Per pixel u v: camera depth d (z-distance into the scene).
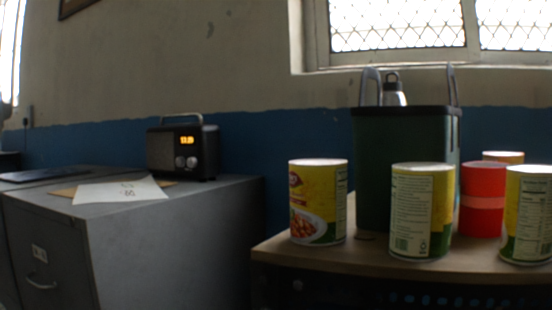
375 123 0.496
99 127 1.537
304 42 1.150
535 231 0.309
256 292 0.462
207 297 0.899
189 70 1.257
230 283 0.986
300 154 1.078
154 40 1.335
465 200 0.448
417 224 0.379
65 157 1.710
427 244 0.376
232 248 0.995
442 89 0.866
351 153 1.003
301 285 0.426
